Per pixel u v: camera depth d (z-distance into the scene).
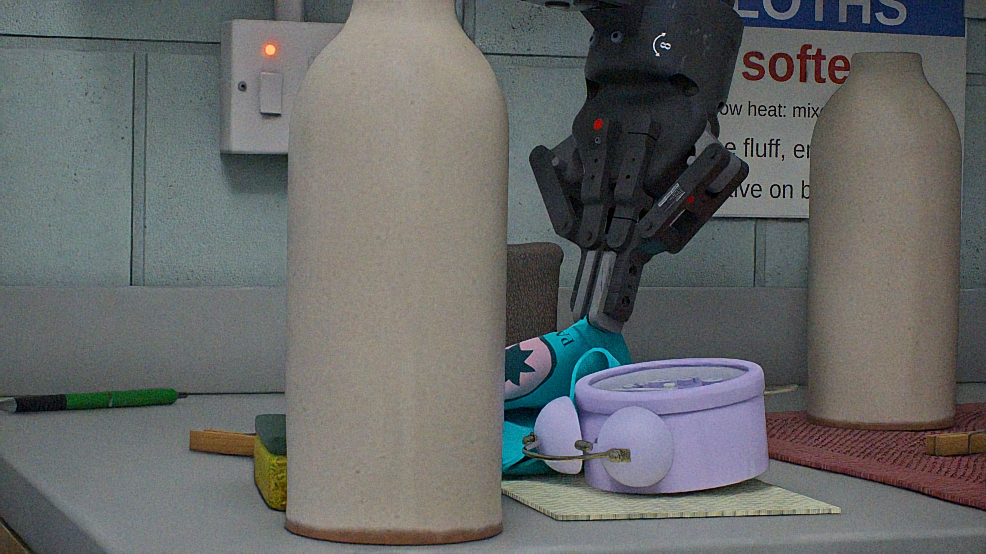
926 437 1.182
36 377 1.420
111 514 0.940
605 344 1.128
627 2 1.098
